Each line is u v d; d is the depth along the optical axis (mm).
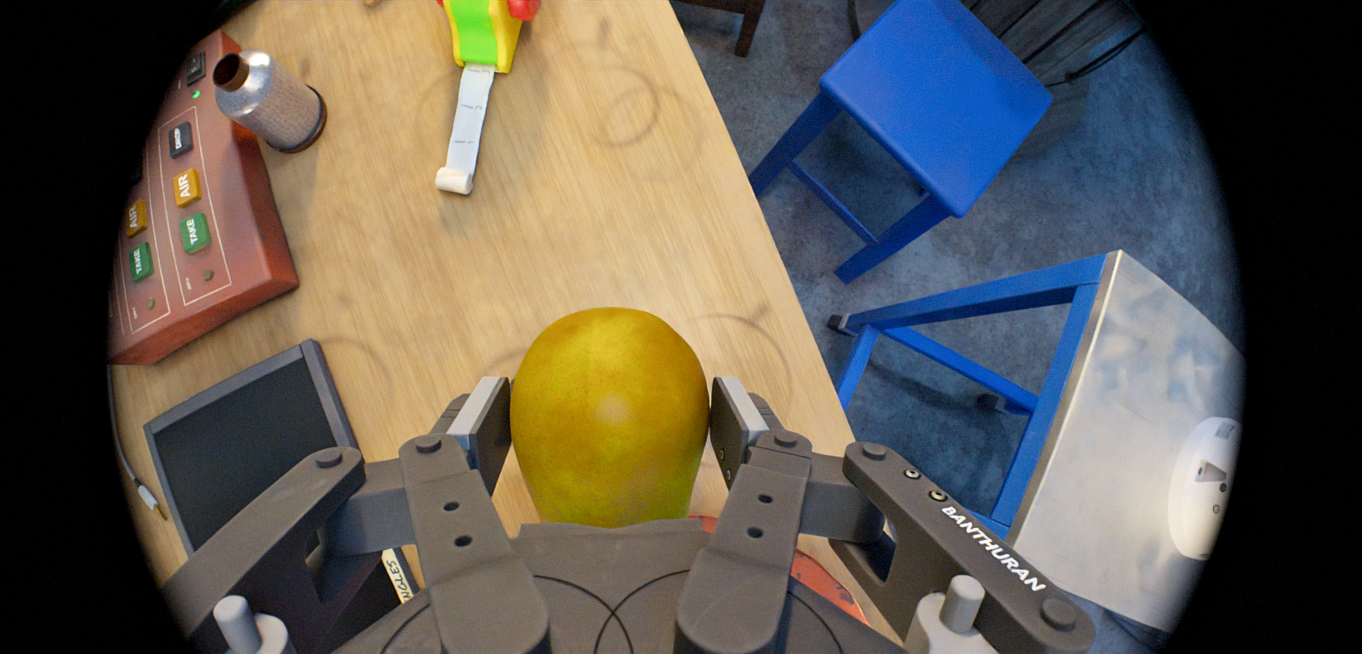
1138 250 1218
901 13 712
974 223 1183
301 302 309
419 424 312
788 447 107
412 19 318
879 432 1152
